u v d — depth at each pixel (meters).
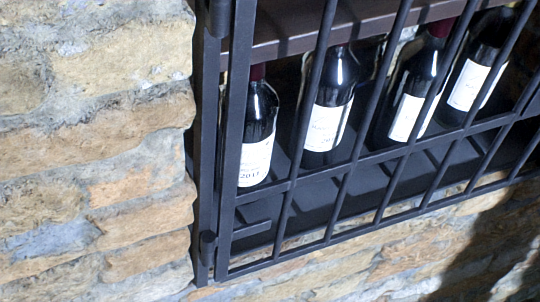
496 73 0.770
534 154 1.121
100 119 0.583
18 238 0.688
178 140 0.669
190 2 0.677
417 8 0.710
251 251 0.979
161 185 0.712
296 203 1.016
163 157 0.678
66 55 0.513
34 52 0.504
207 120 0.647
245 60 0.580
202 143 0.674
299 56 1.046
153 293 0.892
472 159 1.100
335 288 1.178
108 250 0.763
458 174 1.080
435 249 1.218
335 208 0.888
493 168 1.097
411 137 0.816
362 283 1.237
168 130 0.649
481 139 1.126
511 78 1.173
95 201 0.689
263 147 0.896
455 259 1.327
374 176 1.060
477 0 0.644
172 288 0.906
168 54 0.558
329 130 0.967
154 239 0.796
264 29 0.667
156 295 0.902
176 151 0.680
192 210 0.778
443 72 0.723
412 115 0.984
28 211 0.643
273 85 1.079
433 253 1.230
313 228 1.002
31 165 0.595
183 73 0.581
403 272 1.269
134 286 0.853
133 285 0.852
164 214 0.744
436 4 0.718
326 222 1.005
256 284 1.034
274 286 1.058
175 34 0.542
